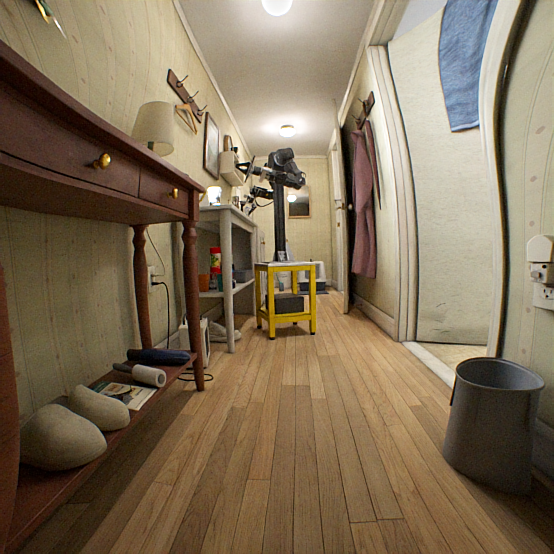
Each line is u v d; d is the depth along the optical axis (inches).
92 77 28.12
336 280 171.43
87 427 16.28
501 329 25.11
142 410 24.42
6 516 10.96
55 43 24.41
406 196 60.97
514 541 15.87
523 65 21.37
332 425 33.01
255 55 70.83
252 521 17.36
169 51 48.05
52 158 13.02
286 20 55.76
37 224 22.20
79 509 17.87
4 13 21.54
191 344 42.65
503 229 24.13
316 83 90.43
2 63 10.51
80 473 14.21
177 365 37.06
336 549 14.82
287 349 64.83
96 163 17.42
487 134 24.05
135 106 39.31
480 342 52.94
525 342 21.34
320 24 56.99
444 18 48.79
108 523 16.76
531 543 16.00
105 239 36.54
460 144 50.82
